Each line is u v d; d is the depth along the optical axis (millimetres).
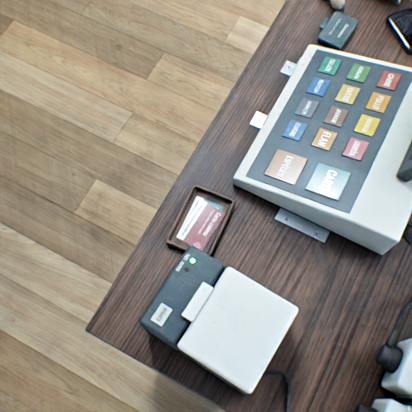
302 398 820
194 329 733
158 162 1972
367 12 1096
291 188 884
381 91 934
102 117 2049
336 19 1070
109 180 1948
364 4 1103
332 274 892
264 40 1074
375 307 870
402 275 889
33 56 2161
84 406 1660
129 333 861
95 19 2226
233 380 708
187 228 920
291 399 820
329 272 893
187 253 784
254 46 2160
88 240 1863
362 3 1105
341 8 1101
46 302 1784
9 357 1719
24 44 2184
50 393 1676
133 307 877
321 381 829
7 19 2234
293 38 1074
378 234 828
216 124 1003
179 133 2016
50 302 1785
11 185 1947
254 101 1021
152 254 910
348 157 888
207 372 837
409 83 929
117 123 2038
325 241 913
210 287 754
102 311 875
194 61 2138
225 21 2210
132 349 852
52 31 2207
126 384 1682
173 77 2111
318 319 864
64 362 1710
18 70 2137
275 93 1027
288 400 813
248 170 920
